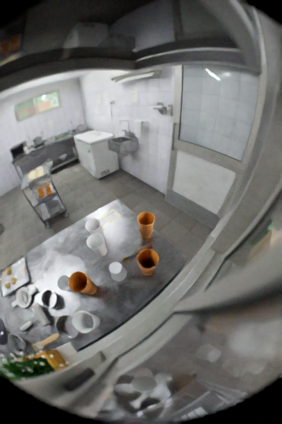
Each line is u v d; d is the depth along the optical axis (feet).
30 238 5.191
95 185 8.404
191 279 1.247
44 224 5.926
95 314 1.391
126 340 0.786
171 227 5.804
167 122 5.016
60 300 1.472
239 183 1.181
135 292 1.680
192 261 1.508
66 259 2.041
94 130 9.687
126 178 8.897
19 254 4.420
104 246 2.009
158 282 1.790
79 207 6.882
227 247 1.314
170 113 4.576
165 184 7.123
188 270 1.424
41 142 8.249
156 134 5.823
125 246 2.288
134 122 6.450
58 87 7.401
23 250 4.623
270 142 0.579
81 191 7.972
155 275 1.879
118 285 1.760
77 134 9.518
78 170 10.178
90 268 1.953
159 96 4.516
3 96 3.893
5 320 0.816
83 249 2.221
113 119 7.647
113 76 4.731
